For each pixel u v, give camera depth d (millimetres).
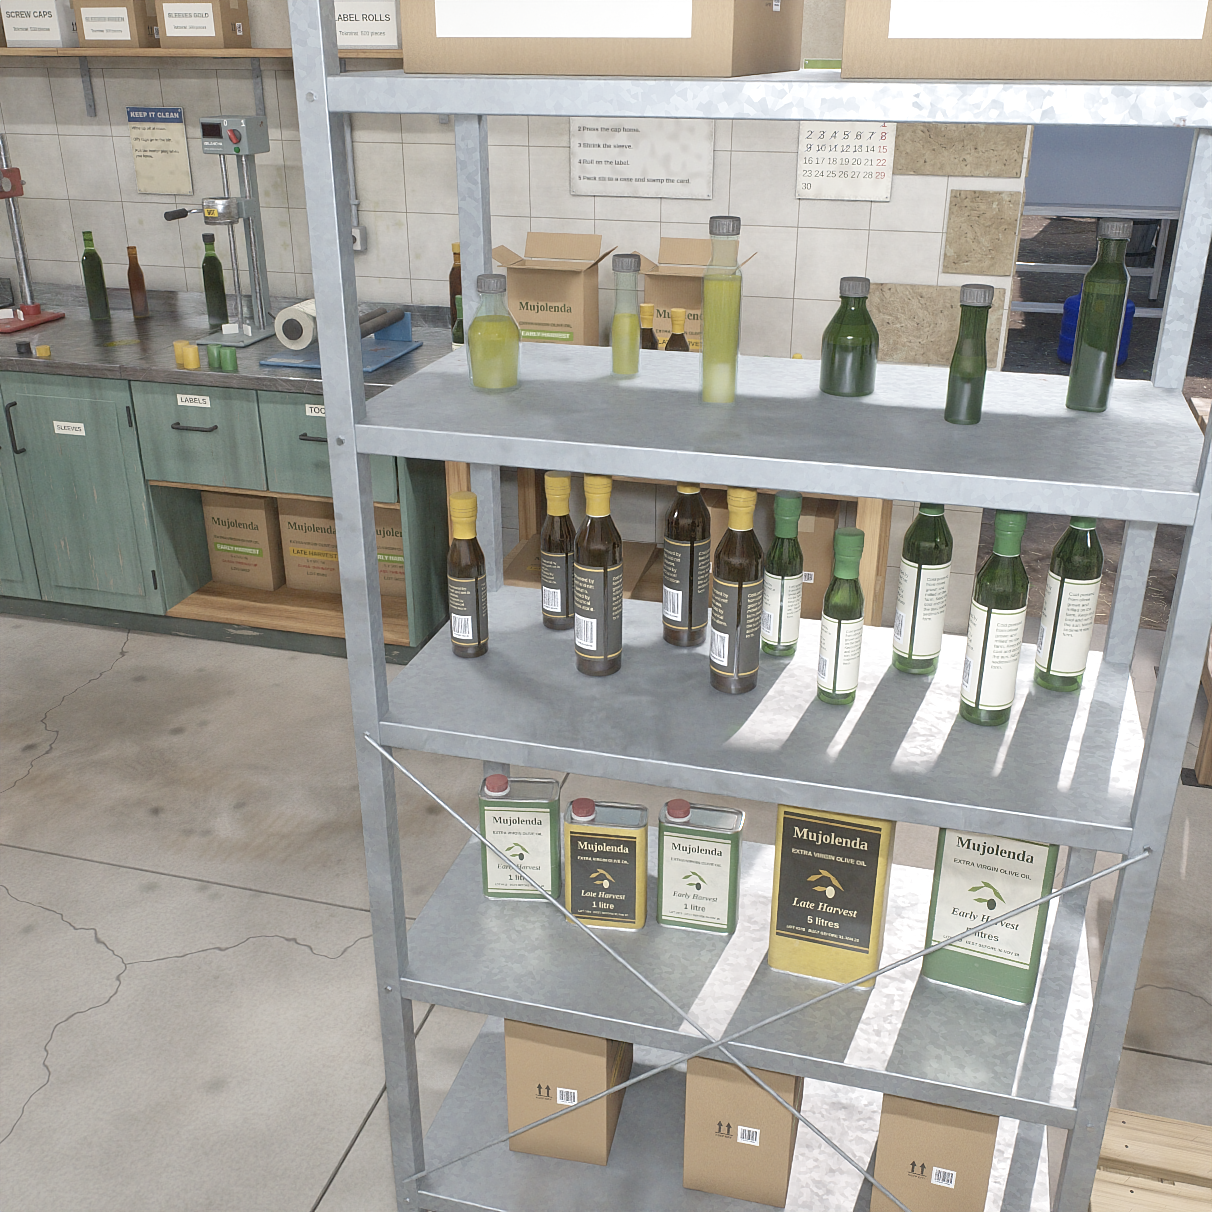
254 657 3846
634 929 1852
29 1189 2075
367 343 3780
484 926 1864
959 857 1666
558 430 1419
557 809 1863
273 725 3468
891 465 1305
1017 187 3462
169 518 3867
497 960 1796
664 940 1836
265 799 3133
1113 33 1169
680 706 1635
